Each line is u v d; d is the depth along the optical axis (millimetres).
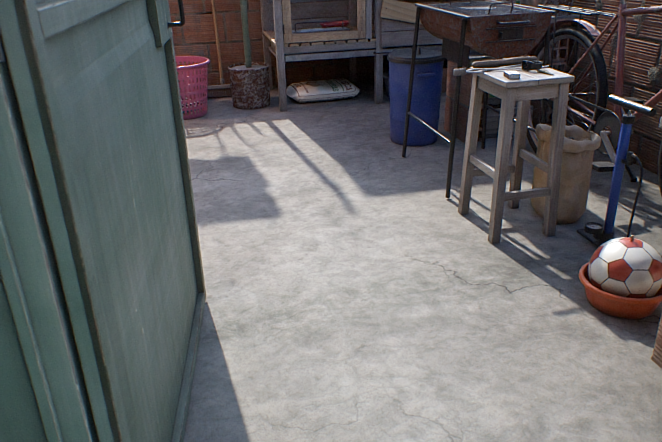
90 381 881
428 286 2084
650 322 1861
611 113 2608
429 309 1954
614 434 1455
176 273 1577
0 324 814
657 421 1490
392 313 1938
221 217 2654
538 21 2527
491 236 2347
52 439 889
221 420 1529
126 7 1250
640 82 3008
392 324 1884
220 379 1672
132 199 1154
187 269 1764
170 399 1423
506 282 2092
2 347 828
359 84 4983
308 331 1863
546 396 1577
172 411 1444
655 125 2938
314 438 1466
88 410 924
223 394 1617
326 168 3185
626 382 1620
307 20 4795
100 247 934
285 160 3319
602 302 1883
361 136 3680
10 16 676
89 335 850
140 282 1174
